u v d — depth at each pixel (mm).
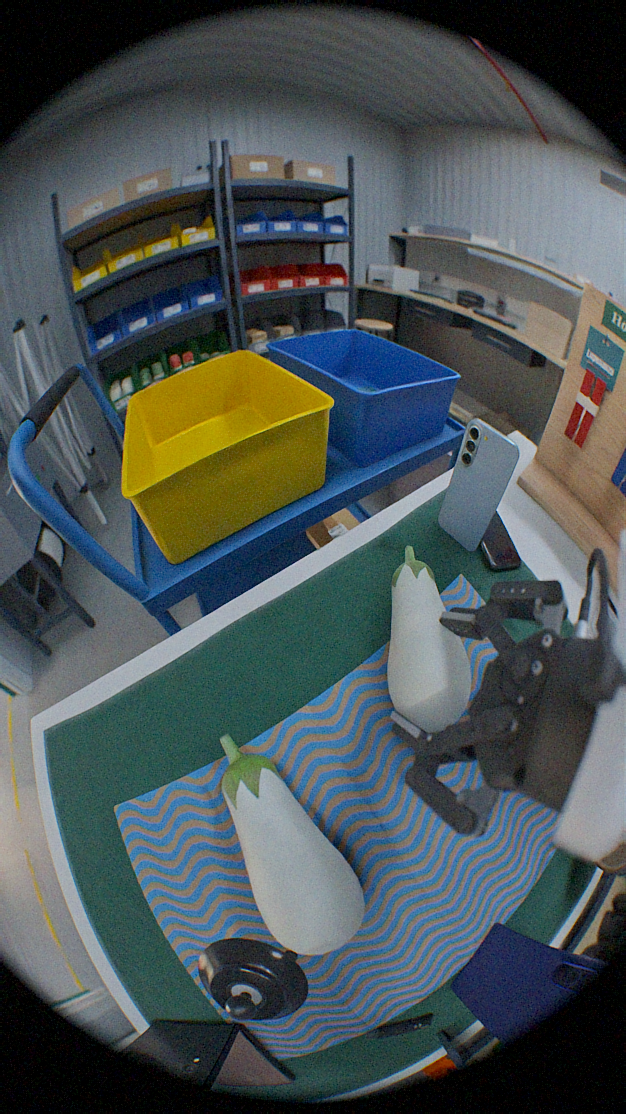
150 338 1471
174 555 374
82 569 1297
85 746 196
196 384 582
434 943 86
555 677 73
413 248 1787
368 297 2158
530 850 115
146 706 234
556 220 511
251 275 1505
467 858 135
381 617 289
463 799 93
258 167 784
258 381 589
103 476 1699
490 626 147
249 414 658
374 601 300
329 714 233
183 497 326
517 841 128
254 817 142
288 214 1135
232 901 129
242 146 758
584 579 288
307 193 1133
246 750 215
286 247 1522
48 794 148
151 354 1546
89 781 174
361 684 248
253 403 672
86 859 118
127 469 312
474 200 963
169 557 374
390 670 211
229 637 282
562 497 377
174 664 263
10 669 715
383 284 1838
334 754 211
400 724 167
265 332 1624
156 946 79
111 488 1747
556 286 876
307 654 269
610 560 282
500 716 100
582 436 295
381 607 296
